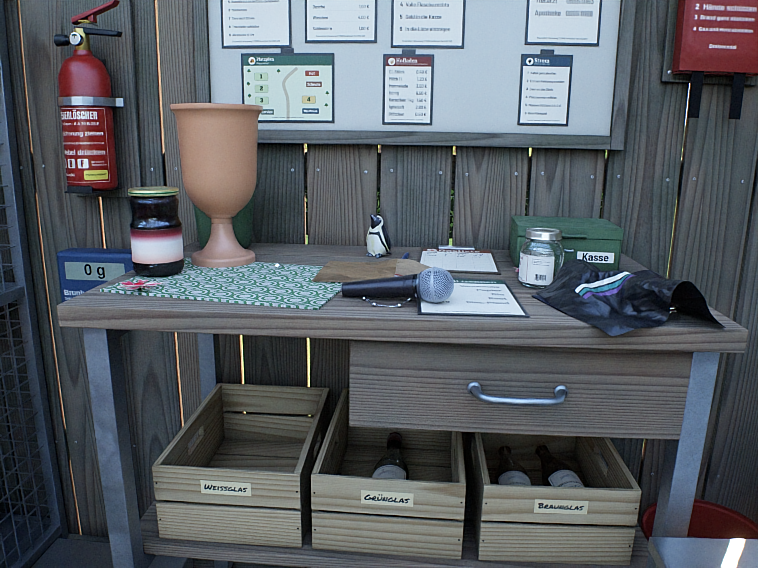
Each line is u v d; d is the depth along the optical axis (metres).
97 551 1.499
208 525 1.051
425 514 1.011
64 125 1.276
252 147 1.103
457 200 1.374
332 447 1.167
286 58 1.310
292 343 1.490
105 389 0.930
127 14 1.316
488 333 0.829
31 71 1.377
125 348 1.530
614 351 0.849
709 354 0.842
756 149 1.295
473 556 1.035
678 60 1.221
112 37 1.331
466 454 1.321
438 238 1.399
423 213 1.388
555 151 1.332
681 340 0.810
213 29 1.309
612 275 0.908
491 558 1.022
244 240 1.305
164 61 1.349
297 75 1.317
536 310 0.882
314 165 1.381
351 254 1.277
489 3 1.253
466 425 0.894
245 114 1.066
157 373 1.539
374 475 1.162
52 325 1.530
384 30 1.283
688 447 0.878
